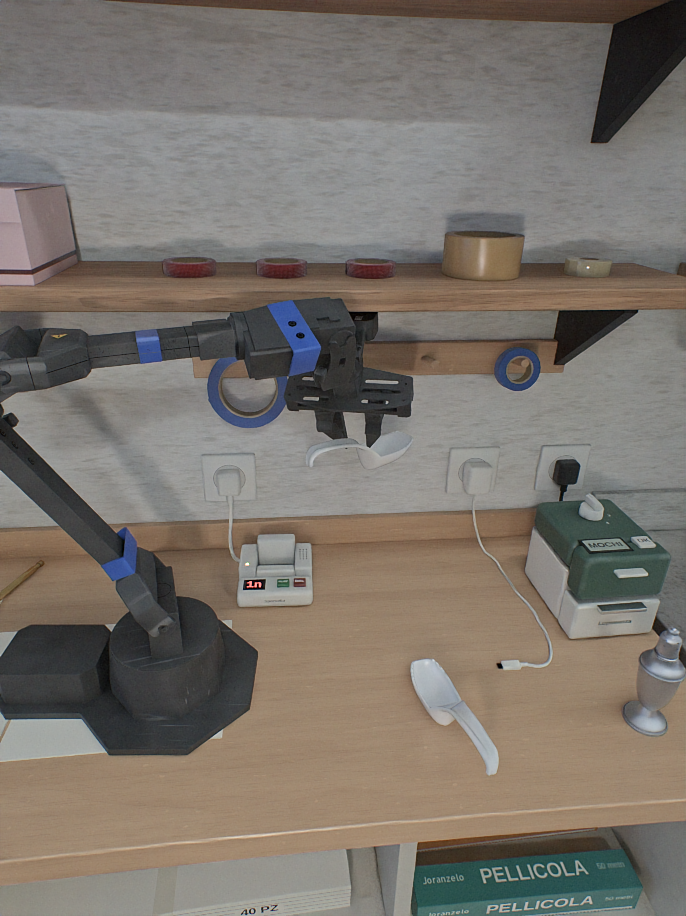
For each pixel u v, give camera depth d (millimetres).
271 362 567
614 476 1042
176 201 782
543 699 736
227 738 678
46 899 748
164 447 932
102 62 711
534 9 678
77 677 686
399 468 991
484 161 799
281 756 659
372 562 980
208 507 987
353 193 799
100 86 721
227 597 895
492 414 965
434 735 687
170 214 788
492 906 813
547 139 795
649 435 1012
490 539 1047
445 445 981
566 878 833
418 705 724
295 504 1002
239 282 683
